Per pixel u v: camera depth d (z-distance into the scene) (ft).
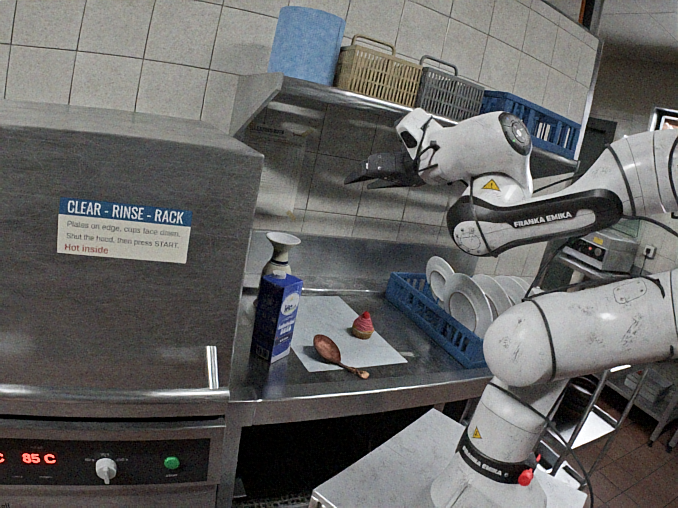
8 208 1.746
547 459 6.249
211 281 2.305
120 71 3.757
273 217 4.946
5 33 3.155
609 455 7.323
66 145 1.775
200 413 2.568
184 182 2.068
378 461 2.453
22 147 1.687
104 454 2.344
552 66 5.801
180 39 3.877
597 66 6.184
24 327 1.954
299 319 4.224
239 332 3.733
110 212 1.966
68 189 1.846
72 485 2.327
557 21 5.561
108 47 3.624
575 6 8.417
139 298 2.172
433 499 2.197
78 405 2.220
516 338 1.633
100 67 3.663
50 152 1.753
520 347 1.616
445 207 5.875
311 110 4.676
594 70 6.184
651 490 6.345
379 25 4.612
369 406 3.244
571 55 5.883
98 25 3.505
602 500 6.057
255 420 2.859
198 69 4.056
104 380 2.239
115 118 2.742
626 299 1.525
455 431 2.867
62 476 2.272
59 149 1.767
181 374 2.423
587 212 1.665
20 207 1.770
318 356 3.638
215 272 2.297
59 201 1.845
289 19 3.463
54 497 2.344
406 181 2.593
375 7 4.515
